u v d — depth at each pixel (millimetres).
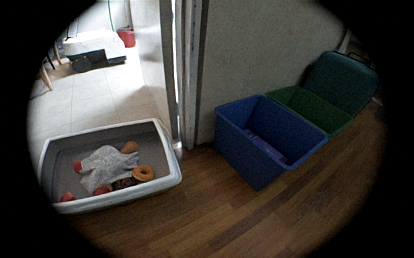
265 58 649
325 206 648
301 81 992
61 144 675
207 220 584
